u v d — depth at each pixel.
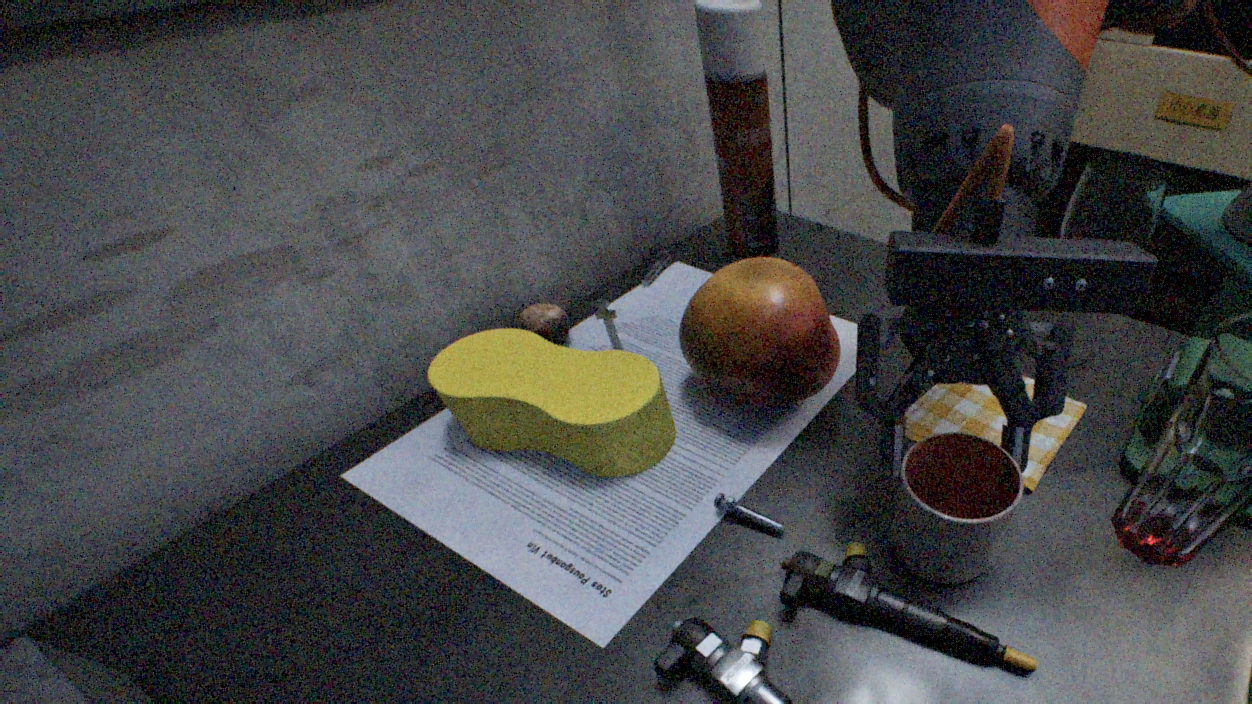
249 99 0.354
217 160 0.354
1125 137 1.286
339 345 0.451
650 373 0.433
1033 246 0.249
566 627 0.362
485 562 0.391
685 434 0.476
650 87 0.592
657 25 0.569
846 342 0.565
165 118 0.329
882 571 0.394
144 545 0.401
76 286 0.327
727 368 0.431
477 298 0.530
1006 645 0.350
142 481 0.386
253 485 0.441
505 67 0.469
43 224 0.309
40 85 0.291
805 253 0.680
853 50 0.320
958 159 0.280
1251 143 1.181
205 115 0.342
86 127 0.308
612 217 0.619
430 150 0.448
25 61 0.284
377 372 0.483
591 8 0.508
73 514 0.365
